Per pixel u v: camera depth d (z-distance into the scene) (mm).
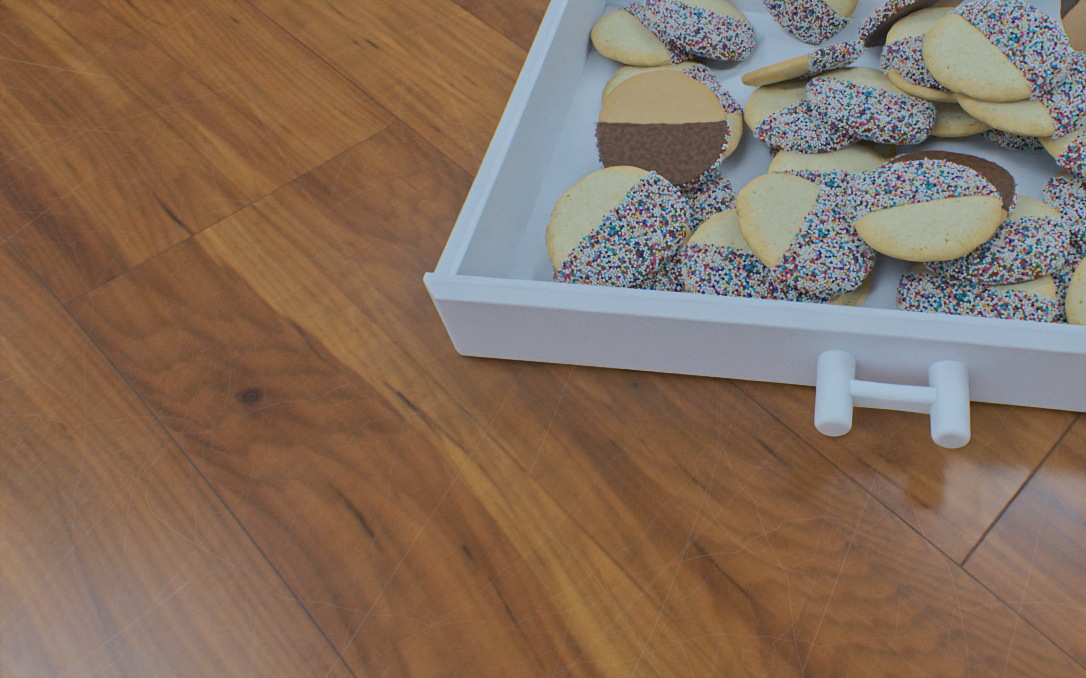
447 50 613
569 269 450
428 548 391
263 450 424
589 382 441
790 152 498
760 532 391
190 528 402
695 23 569
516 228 485
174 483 415
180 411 439
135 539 400
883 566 380
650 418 428
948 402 387
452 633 369
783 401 432
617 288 404
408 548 391
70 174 543
